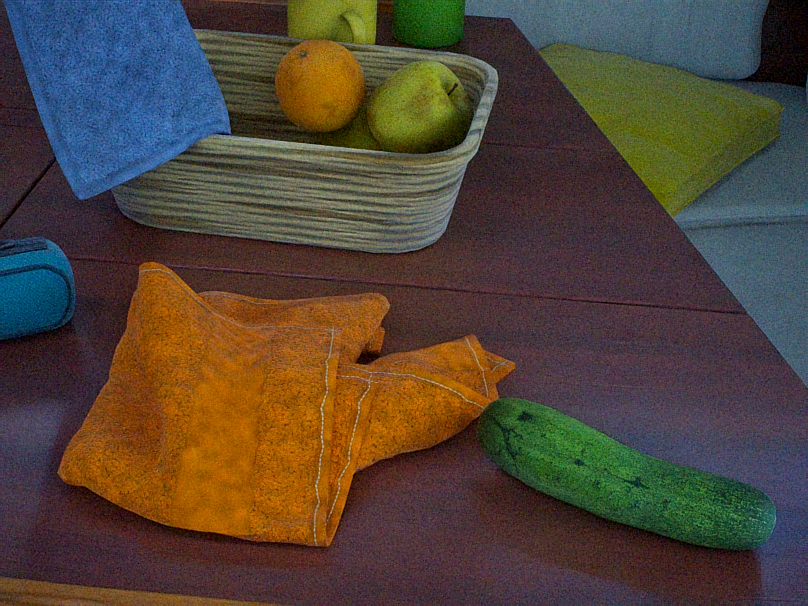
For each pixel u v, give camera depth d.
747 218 1.720
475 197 1.080
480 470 0.770
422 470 0.768
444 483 0.759
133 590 0.659
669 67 1.902
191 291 0.824
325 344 0.807
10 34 1.374
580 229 1.037
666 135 1.705
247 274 0.957
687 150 1.693
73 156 0.913
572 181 1.113
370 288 0.946
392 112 1.025
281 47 1.122
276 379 0.768
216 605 0.651
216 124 0.945
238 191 0.971
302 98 1.028
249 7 1.478
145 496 0.711
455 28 1.383
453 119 1.024
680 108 1.764
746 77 2.091
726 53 2.049
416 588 0.684
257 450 0.737
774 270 1.572
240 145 0.938
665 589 0.689
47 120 0.900
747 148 1.813
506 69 1.337
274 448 0.738
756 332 0.913
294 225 0.983
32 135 1.154
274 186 0.962
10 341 0.870
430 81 1.020
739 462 0.785
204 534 0.714
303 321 0.846
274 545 0.708
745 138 1.795
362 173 0.940
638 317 0.925
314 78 1.022
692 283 0.969
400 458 0.777
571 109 1.251
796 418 0.826
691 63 2.062
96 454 0.732
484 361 0.842
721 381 0.859
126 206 1.009
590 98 1.766
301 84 1.025
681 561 0.709
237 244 0.996
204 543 0.708
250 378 0.773
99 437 0.745
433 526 0.726
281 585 0.682
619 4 2.021
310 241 0.991
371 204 0.957
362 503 0.741
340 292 0.940
